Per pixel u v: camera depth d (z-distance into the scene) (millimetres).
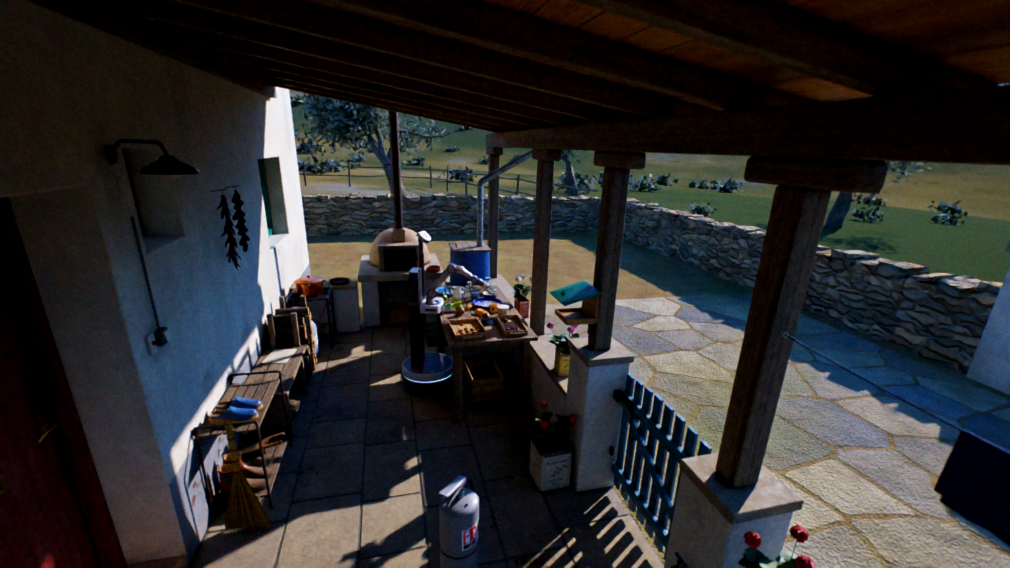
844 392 4794
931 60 1179
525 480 3336
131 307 2148
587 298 2771
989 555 2852
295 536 2788
